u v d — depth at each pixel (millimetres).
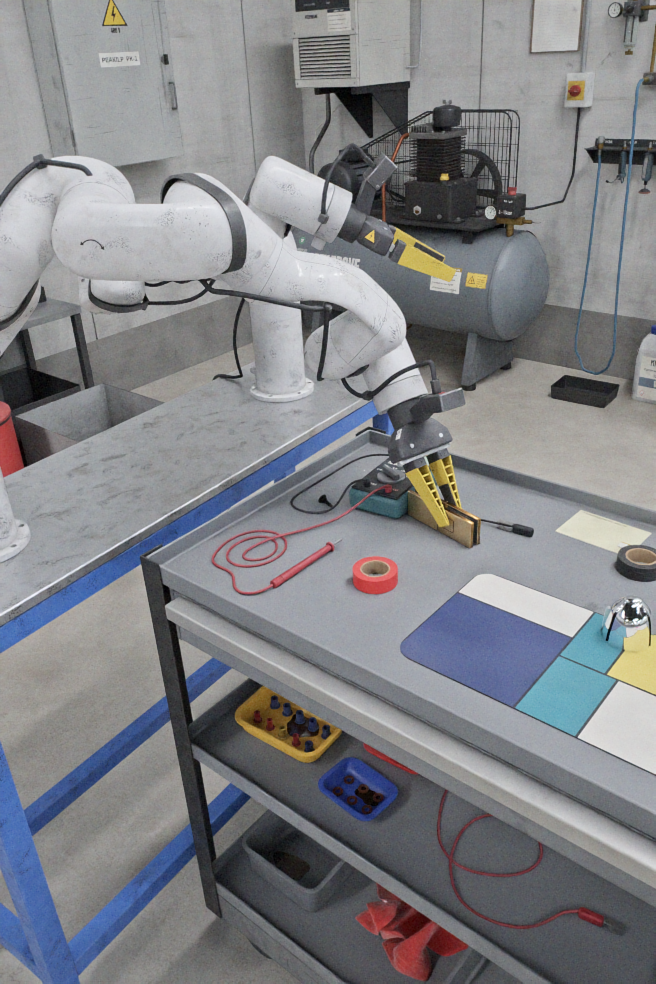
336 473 1330
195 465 1339
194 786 1268
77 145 3286
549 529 1147
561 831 741
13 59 3185
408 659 920
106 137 3375
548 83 3563
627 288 3699
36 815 1537
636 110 3206
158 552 1104
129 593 2523
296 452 1429
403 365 1116
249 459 1349
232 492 1312
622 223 3412
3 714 2080
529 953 943
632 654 907
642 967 922
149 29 3392
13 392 3522
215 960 1488
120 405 3242
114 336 3904
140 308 1348
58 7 3074
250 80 4115
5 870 1145
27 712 2082
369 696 886
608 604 990
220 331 4427
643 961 928
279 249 972
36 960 1252
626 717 824
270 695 1325
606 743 795
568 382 3802
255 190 1126
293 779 1185
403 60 3848
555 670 890
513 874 1029
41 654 2283
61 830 1757
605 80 3411
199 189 888
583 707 839
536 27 3492
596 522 1155
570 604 992
